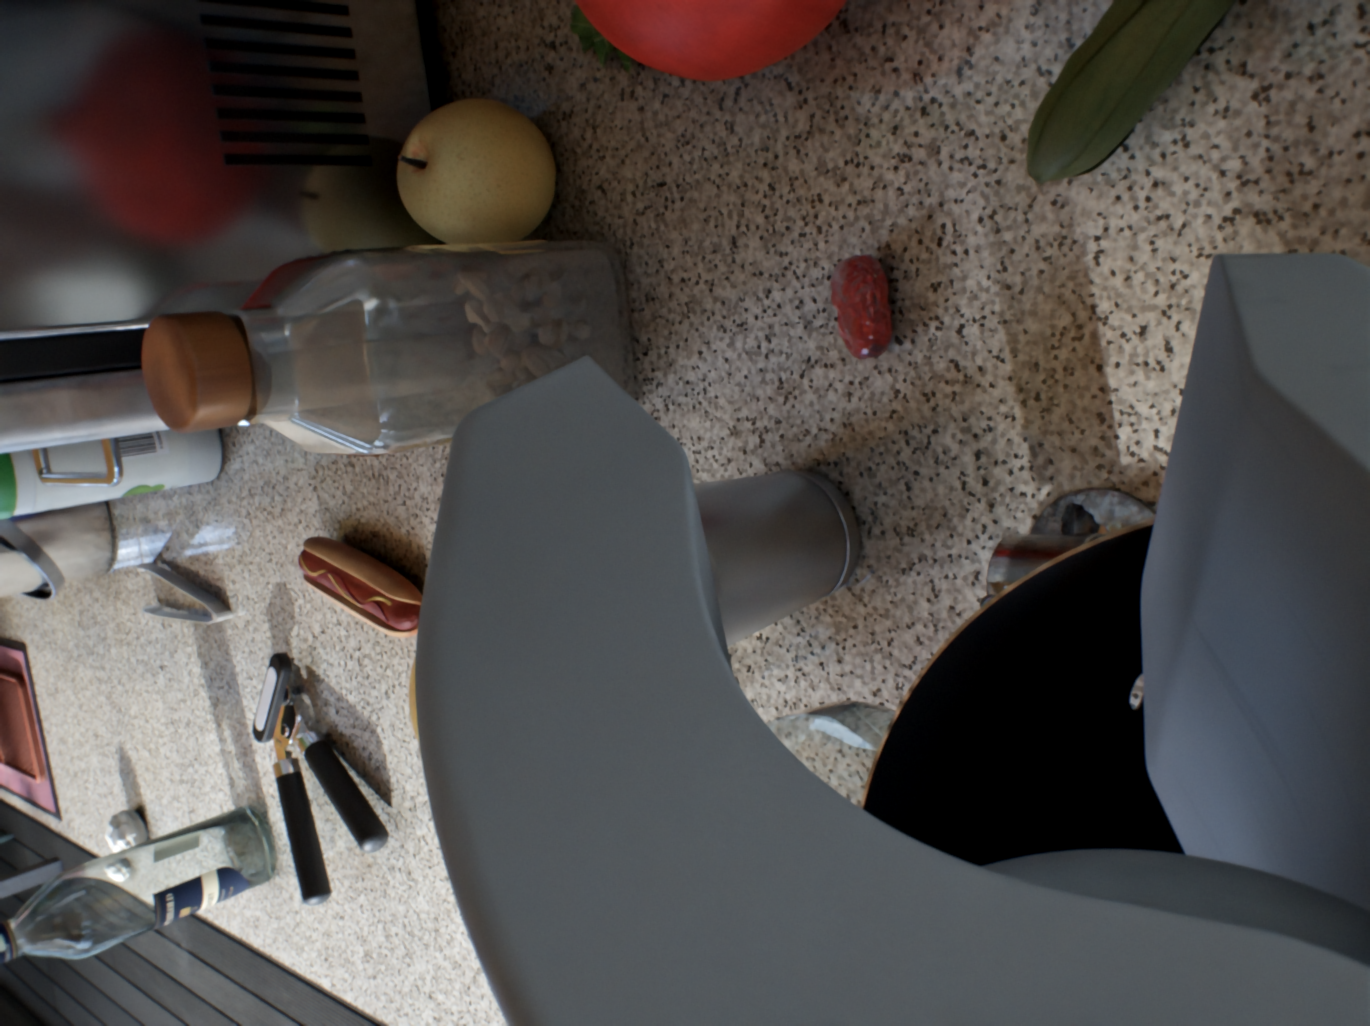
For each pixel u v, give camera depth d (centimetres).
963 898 7.7
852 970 7.5
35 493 98.9
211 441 108.1
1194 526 13.5
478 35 74.3
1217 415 12.5
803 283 60.5
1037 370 52.6
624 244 68.8
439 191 67.1
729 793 8.5
